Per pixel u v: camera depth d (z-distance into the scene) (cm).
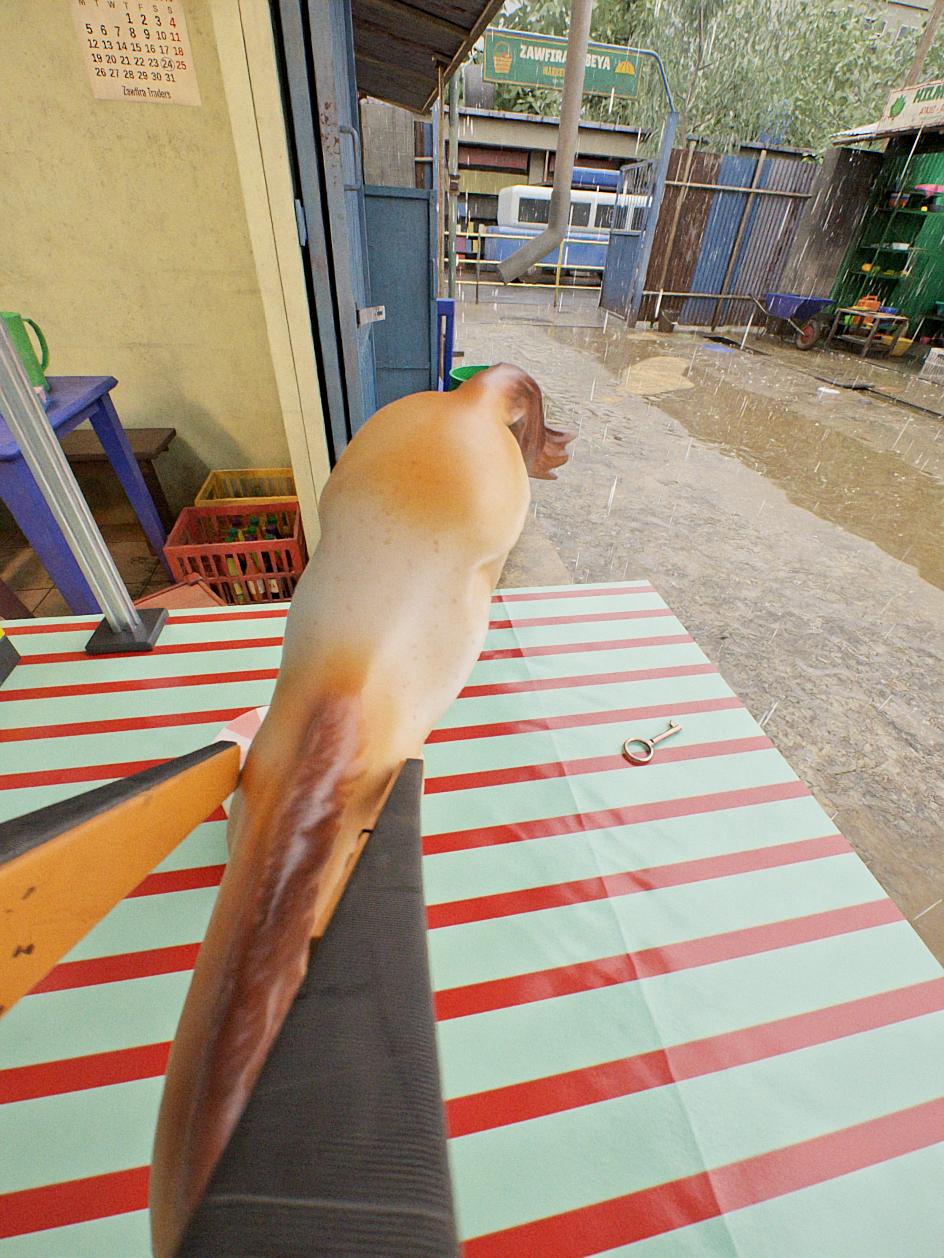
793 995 30.2
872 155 682.6
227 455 215.6
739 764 43.6
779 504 284.1
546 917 33.1
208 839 35.9
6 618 122.1
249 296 183.0
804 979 30.9
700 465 325.0
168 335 185.3
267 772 9.7
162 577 194.0
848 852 37.6
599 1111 25.7
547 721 46.3
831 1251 22.2
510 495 12.0
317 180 112.8
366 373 172.8
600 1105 25.9
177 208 164.4
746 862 36.7
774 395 489.9
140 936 30.8
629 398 447.2
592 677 51.1
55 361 183.1
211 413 204.3
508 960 31.0
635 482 296.6
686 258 748.4
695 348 672.6
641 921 33.2
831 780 138.3
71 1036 26.8
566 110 168.6
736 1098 26.4
